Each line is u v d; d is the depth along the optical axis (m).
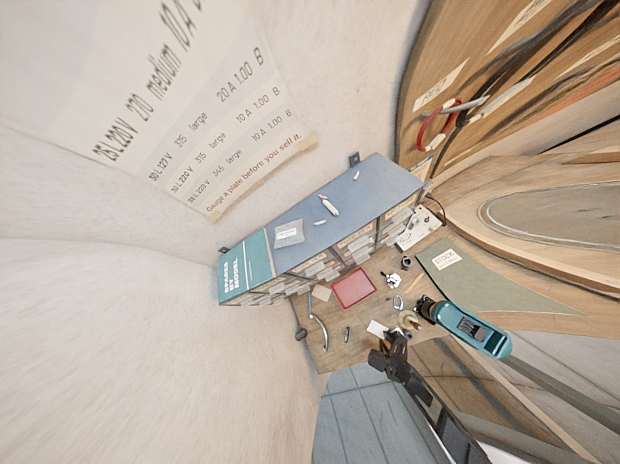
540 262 0.368
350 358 0.485
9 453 0.165
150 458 0.196
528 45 0.203
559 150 0.628
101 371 0.189
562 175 0.454
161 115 0.138
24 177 0.160
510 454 0.350
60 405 0.176
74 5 0.108
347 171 0.328
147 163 0.165
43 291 0.193
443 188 0.597
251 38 0.123
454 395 0.771
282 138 0.224
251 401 0.289
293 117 0.201
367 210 0.257
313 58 0.149
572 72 0.323
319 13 0.131
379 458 0.815
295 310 0.716
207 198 0.257
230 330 0.367
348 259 0.392
